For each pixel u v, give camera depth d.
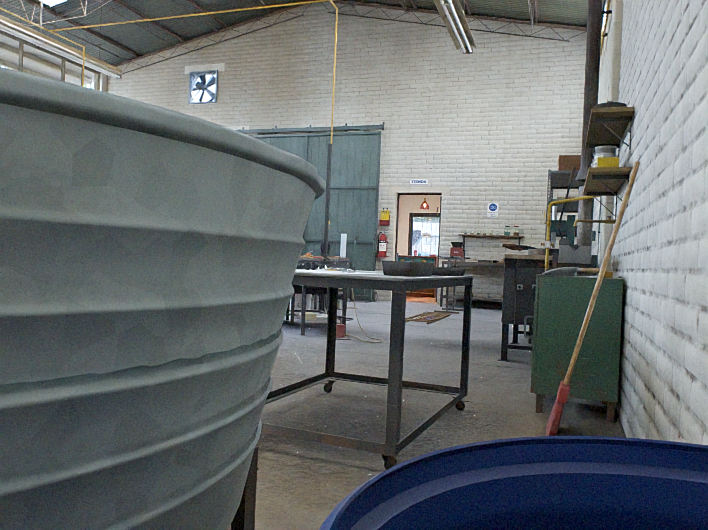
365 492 0.271
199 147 0.341
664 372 1.811
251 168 0.390
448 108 11.226
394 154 11.567
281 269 0.480
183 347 0.371
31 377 0.296
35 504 0.311
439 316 8.254
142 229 0.320
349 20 11.891
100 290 0.313
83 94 0.274
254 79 12.584
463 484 0.325
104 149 0.296
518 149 10.806
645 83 2.635
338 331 5.748
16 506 0.303
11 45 12.202
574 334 3.076
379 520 0.274
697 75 1.562
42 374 0.300
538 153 10.692
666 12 2.109
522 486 0.344
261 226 0.423
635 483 0.353
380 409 3.070
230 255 0.390
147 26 12.280
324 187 0.550
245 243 0.401
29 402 0.294
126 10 11.538
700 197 1.452
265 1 11.993
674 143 1.817
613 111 3.018
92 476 0.331
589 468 0.357
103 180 0.300
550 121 10.624
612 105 3.087
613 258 3.932
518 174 10.800
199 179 0.349
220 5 11.894
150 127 0.304
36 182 0.277
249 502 0.736
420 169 11.396
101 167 0.297
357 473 2.133
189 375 0.377
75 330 0.306
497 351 5.352
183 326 0.365
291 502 1.855
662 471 0.355
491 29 10.974
